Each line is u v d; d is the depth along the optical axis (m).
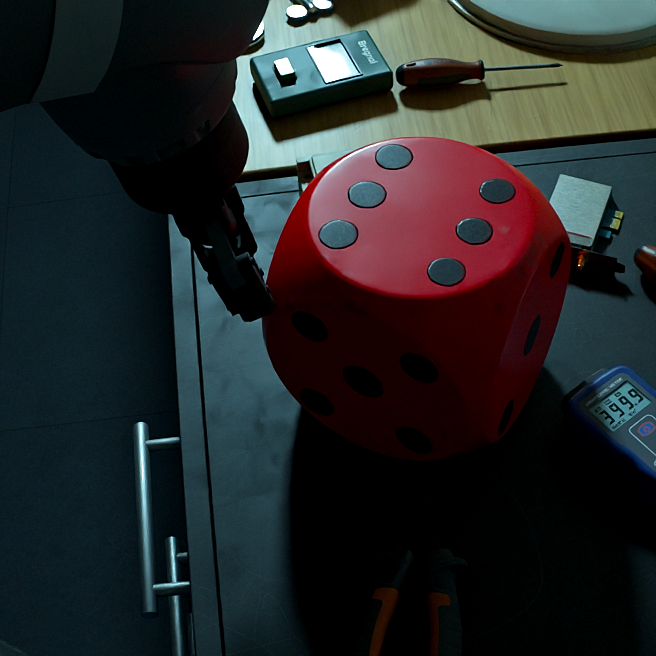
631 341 0.962
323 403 0.888
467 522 0.874
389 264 0.806
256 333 0.987
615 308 0.983
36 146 2.494
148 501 0.996
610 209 1.046
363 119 1.132
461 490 0.890
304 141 1.118
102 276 2.267
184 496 0.904
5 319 2.218
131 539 1.931
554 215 0.853
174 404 2.085
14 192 2.416
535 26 1.174
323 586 0.850
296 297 0.824
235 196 0.758
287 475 0.906
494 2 1.195
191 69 0.628
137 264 2.280
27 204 2.393
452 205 0.835
